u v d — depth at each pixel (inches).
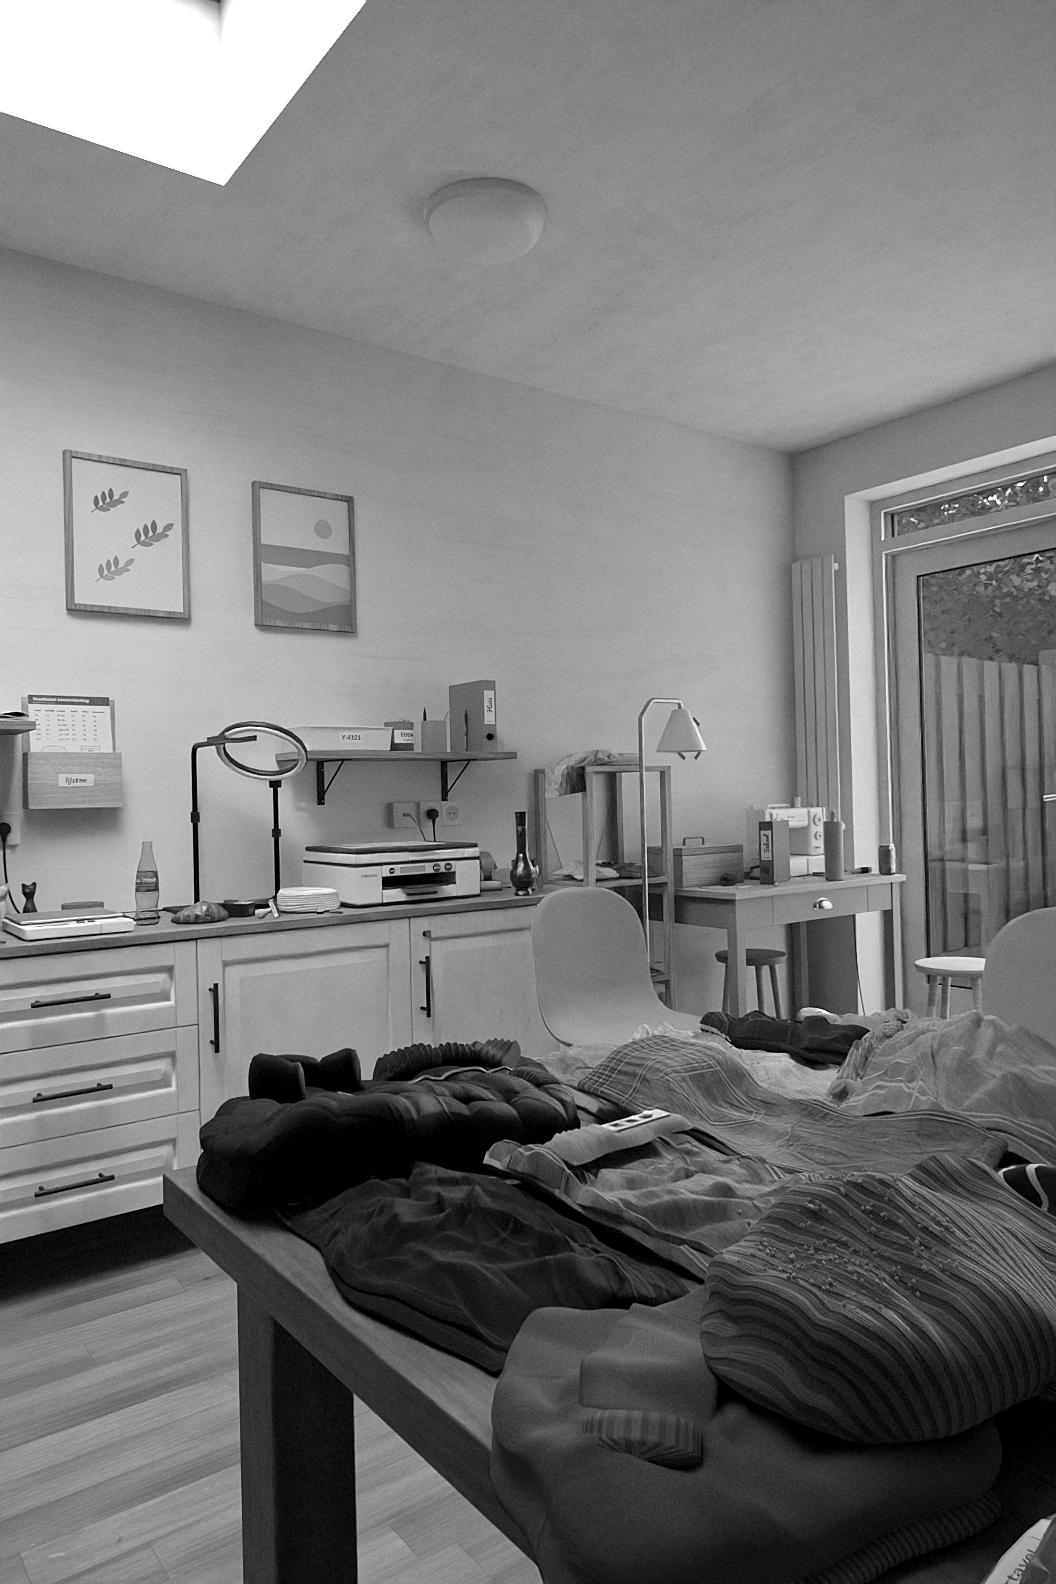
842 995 179.69
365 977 112.49
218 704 123.79
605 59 84.92
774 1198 31.90
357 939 111.98
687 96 89.68
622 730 161.34
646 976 124.44
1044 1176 29.00
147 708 118.91
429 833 140.52
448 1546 61.50
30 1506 65.90
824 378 152.14
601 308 128.50
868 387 155.97
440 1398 23.94
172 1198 38.18
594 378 150.11
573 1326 24.70
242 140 97.06
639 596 164.05
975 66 86.80
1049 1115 36.06
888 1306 20.86
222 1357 83.05
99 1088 94.51
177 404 121.69
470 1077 42.20
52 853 112.64
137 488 118.13
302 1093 40.33
